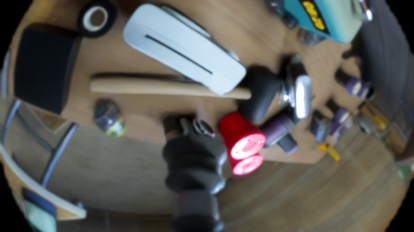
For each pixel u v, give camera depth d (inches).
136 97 10.99
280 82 11.13
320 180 59.50
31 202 7.11
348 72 17.15
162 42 5.06
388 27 6.05
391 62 10.39
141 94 10.98
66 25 5.91
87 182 66.49
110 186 73.79
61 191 65.40
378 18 6.88
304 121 20.46
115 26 7.46
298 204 63.36
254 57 11.81
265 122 17.48
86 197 75.55
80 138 49.47
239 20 9.56
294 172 71.49
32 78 5.43
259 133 12.89
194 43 5.36
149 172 74.50
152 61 9.74
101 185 71.19
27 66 4.75
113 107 9.77
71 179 61.48
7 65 3.35
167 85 9.91
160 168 74.80
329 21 5.26
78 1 5.30
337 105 18.13
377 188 34.42
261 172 86.84
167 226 112.32
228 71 6.53
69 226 60.44
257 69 11.69
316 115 18.75
